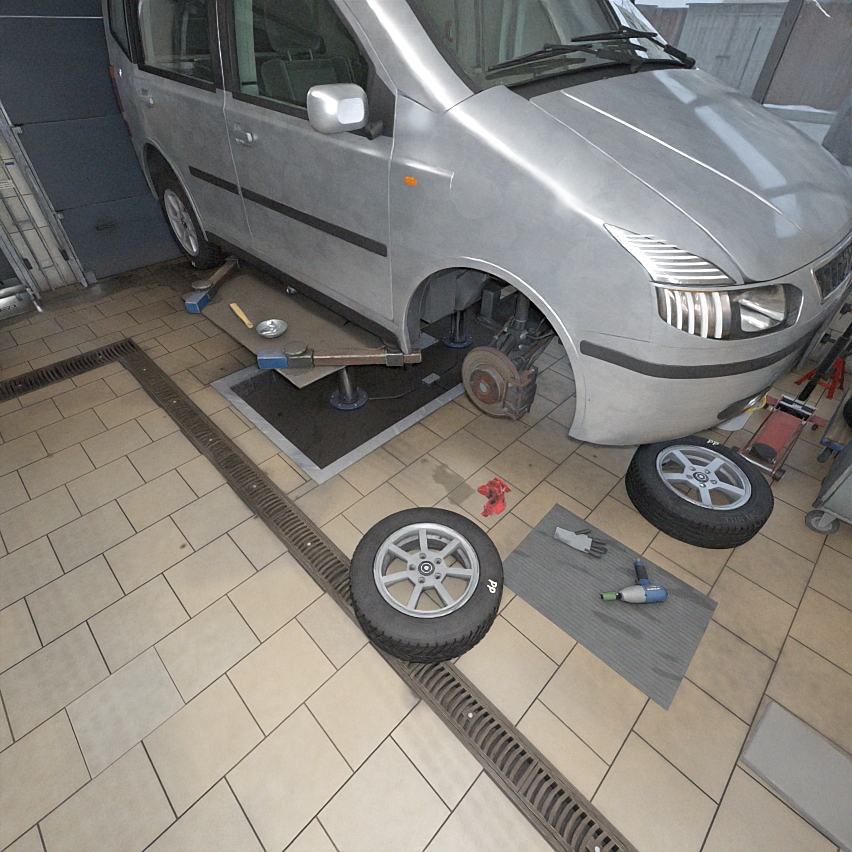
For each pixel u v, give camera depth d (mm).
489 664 1708
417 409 3055
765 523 2205
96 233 3970
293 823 1365
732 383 1270
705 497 2099
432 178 1385
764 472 2456
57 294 3925
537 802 1408
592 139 1202
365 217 1659
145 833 1345
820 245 1281
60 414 2749
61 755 1484
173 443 2573
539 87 1348
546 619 1839
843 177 1614
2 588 1913
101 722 1555
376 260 1732
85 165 3708
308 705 1600
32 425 2673
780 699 1630
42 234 3775
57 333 3445
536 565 2015
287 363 2048
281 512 2223
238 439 2603
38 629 1787
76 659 1706
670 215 1118
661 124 1307
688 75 1644
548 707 1603
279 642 1760
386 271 1721
